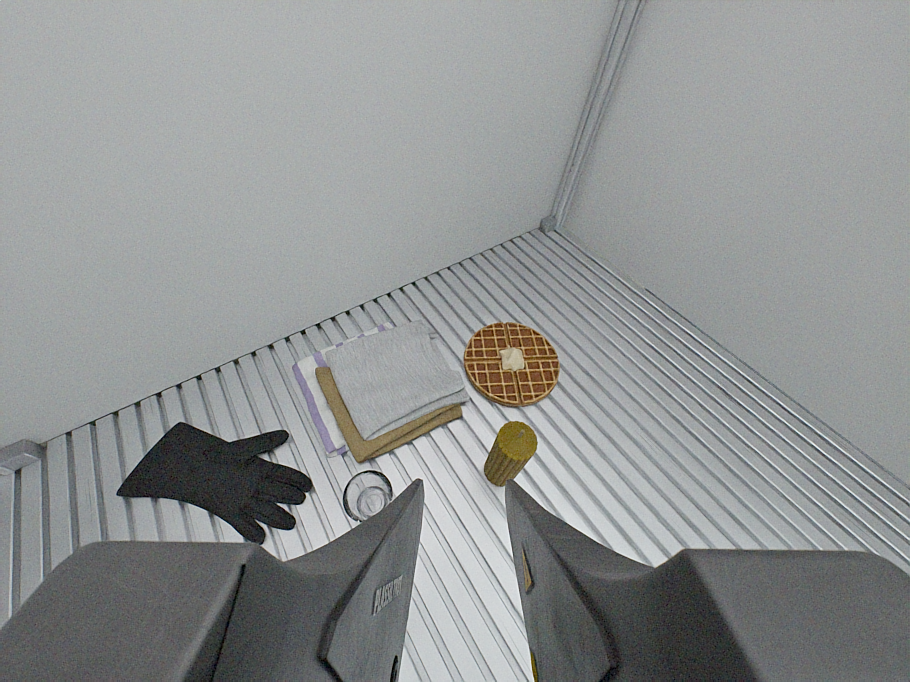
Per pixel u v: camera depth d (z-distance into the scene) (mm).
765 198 536
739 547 490
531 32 510
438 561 460
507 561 474
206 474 501
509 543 476
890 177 428
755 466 553
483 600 438
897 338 484
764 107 492
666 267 716
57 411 504
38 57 284
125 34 301
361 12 382
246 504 482
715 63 515
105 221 383
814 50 433
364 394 558
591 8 538
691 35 524
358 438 524
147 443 544
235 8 327
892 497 534
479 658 415
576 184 797
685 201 631
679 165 614
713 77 524
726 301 648
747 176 542
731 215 582
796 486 540
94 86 311
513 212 786
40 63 287
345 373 578
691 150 589
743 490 530
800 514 523
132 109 335
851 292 502
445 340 670
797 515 513
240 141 402
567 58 577
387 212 589
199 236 448
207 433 540
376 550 77
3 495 483
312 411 561
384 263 669
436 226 678
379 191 552
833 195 474
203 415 562
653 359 665
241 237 479
